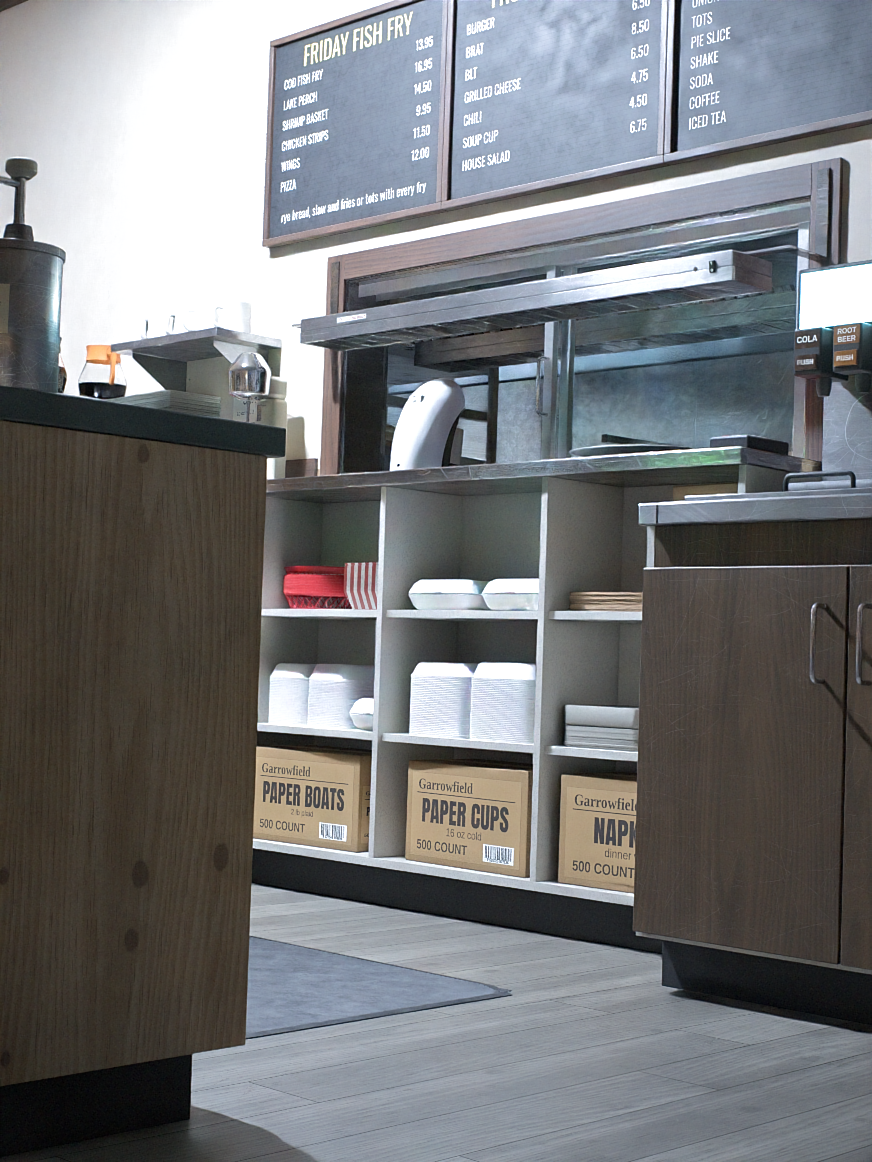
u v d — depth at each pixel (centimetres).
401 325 449.9
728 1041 293.6
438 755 451.1
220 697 234.5
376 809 435.8
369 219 486.9
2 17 629.5
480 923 415.2
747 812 320.2
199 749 232.0
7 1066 211.6
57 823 216.6
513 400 918.4
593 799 392.2
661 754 334.1
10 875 212.0
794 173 394.9
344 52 499.3
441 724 427.4
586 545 411.5
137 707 225.1
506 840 408.9
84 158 589.6
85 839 219.5
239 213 531.6
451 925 410.6
